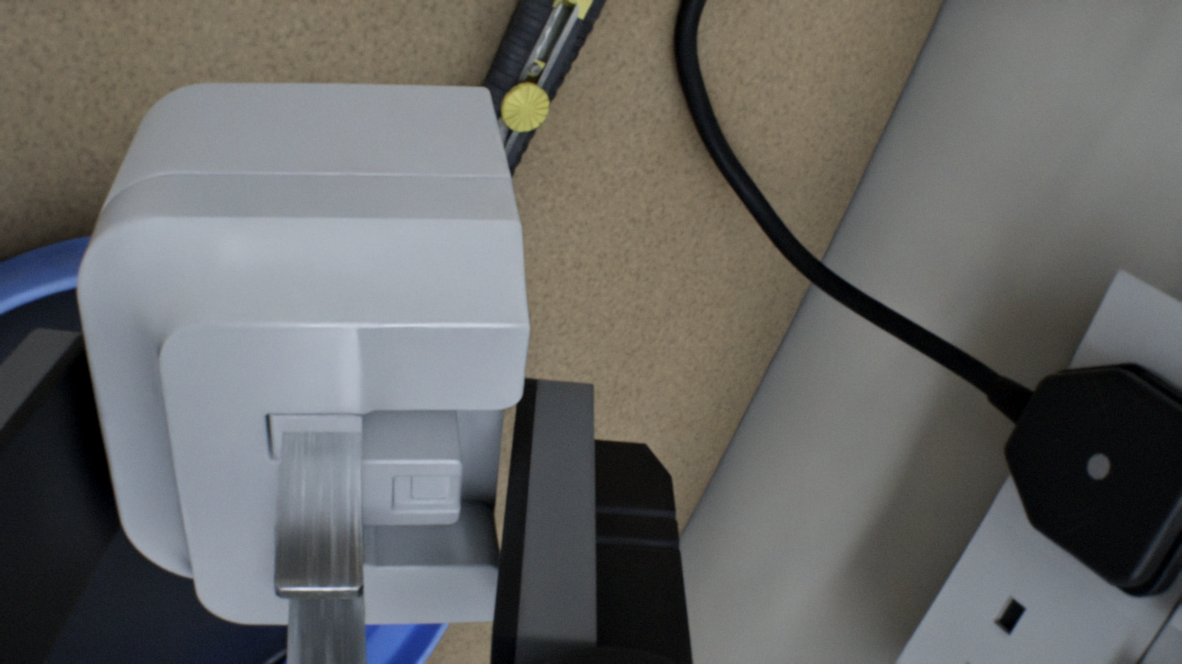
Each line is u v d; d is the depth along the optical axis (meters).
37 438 0.084
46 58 0.219
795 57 0.333
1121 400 0.236
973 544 0.284
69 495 0.092
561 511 0.081
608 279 0.333
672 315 0.354
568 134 0.302
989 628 0.275
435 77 0.273
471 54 0.275
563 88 0.295
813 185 0.362
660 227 0.335
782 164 0.350
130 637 0.292
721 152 0.320
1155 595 0.238
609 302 0.337
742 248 0.357
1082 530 0.238
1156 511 0.224
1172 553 0.230
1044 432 0.251
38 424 0.085
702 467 0.396
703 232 0.345
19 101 0.219
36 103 0.222
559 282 0.324
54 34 0.217
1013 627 0.272
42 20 0.214
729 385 0.384
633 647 0.074
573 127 0.302
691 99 0.312
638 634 0.075
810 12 0.328
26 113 0.221
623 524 0.087
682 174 0.330
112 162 0.238
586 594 0.072
